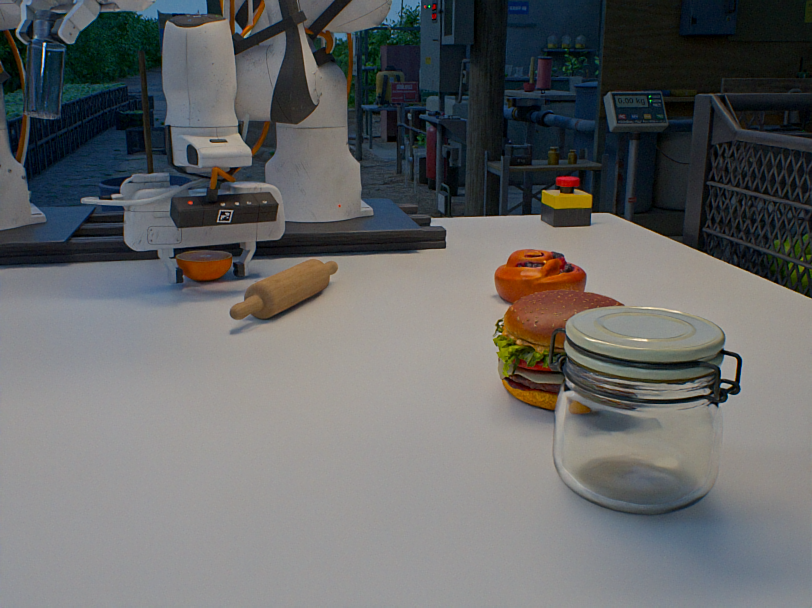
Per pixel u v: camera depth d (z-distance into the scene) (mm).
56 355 861
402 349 882
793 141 1161
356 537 539
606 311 602
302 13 1114
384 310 1016
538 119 6018
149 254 1258
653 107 3651
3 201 1281
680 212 5787
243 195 1065
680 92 4866
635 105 3638
